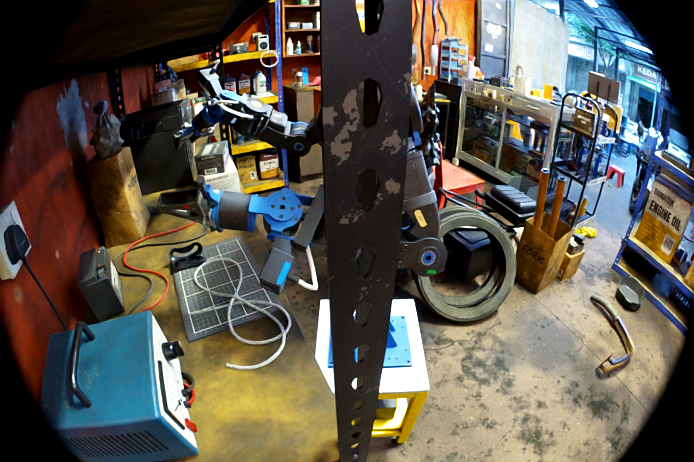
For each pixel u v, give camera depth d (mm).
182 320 519
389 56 111
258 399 402
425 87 3470
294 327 521
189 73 2397
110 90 873
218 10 488
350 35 101
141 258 668
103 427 213
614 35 4218
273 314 544
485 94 2739
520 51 3754
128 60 863
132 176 707
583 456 813
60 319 344
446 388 1271
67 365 260
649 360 1116
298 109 2635
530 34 3624
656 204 1446
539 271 1680
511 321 1575
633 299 1565
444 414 1159
